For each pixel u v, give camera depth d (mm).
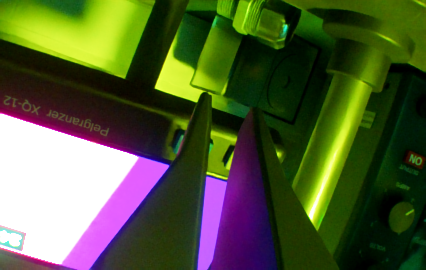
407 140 352
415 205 360
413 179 357
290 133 558
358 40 234
